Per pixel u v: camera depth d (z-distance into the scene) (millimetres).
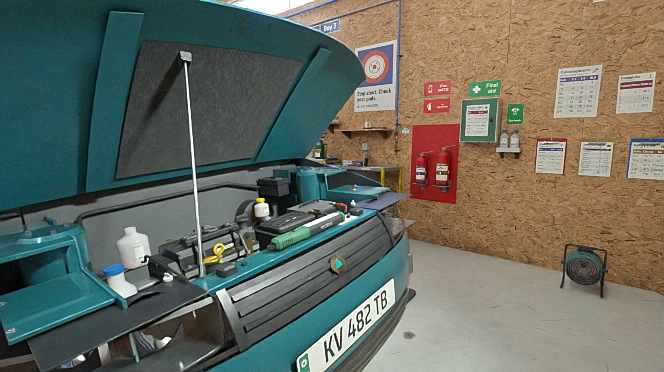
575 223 2835
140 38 896
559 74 2807
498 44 3085
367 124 3904
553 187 2913
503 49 3062
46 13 712
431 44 3495
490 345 1871
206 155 1507
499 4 3048
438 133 3527
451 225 3544
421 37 3558
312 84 1564
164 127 1221
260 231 1336
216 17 974
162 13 870
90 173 1151
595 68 2651
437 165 3437
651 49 2436
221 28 1020
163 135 1249
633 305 2335
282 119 1633
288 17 4771
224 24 1012
